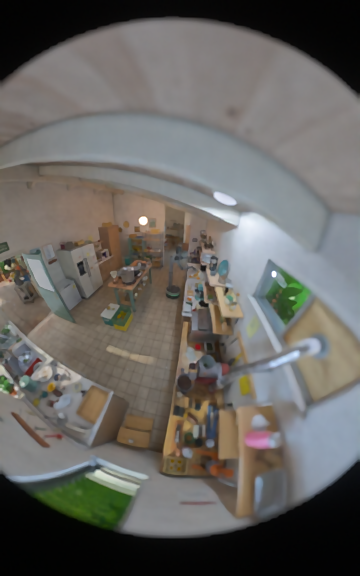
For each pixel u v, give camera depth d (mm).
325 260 321
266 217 405
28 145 255
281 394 374
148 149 314
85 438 473
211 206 1360
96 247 4374
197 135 269
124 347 2264
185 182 1110
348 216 189
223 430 459
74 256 2699
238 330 1103
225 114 169
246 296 1014
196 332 1505
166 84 108
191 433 649
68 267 2854
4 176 673
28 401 502
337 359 202
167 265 6225
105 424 727
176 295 3758
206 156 305
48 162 1019
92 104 165
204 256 2865
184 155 314
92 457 301
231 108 142
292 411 261
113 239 4746
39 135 237
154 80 96
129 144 307
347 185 113
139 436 783
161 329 2781
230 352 1157
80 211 3199
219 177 335
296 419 217
